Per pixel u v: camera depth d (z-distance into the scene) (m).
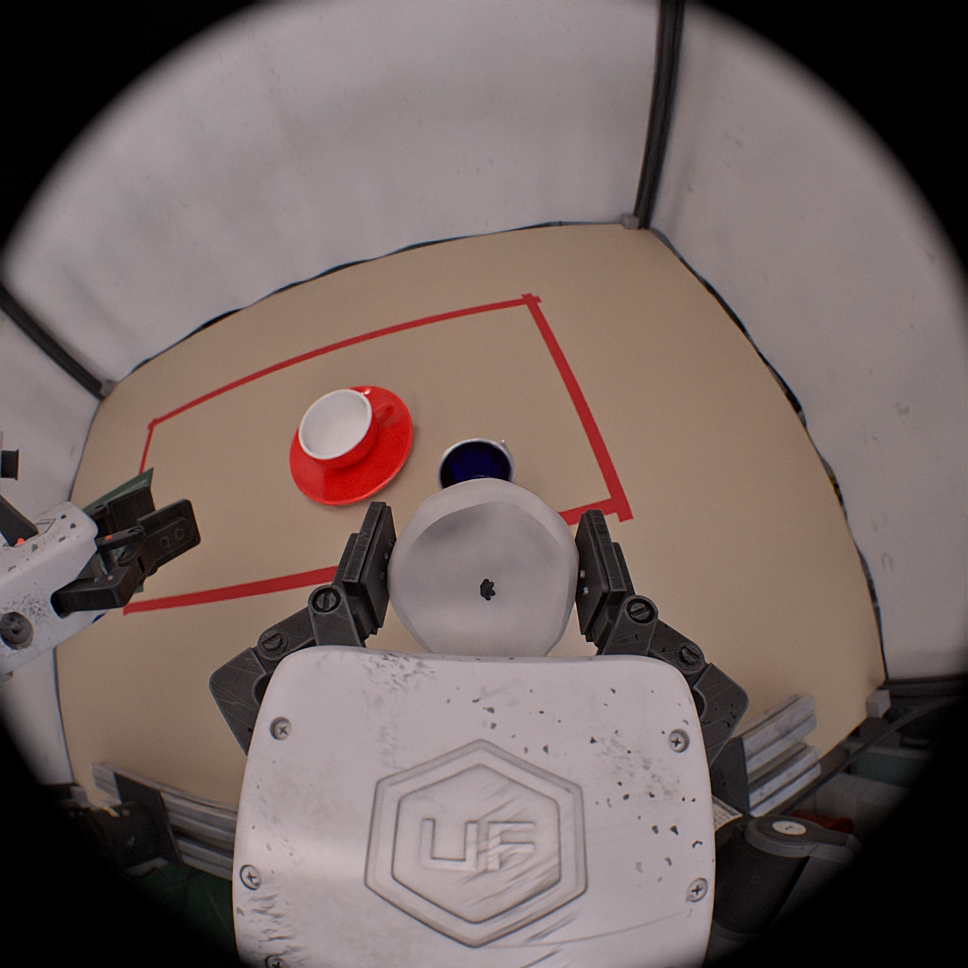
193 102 0.204
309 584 0.365
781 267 0.338
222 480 0.433
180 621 0.354
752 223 0.351
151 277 0.451
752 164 0.281
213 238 0.442
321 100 0.296
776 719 0.227
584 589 0.119
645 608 0.100
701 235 0.470
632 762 0.052
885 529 0.256
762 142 0.238
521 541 0.124
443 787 0.050
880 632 0.610
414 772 0.052
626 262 0.546
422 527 0.118
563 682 0.067
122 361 0.570
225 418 0.479
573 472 0.392
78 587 0.094
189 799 0.237
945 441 0.153
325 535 0.387
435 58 0.272
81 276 0.335
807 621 0.289
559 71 0.312
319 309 0.557
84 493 0.469
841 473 0.339
